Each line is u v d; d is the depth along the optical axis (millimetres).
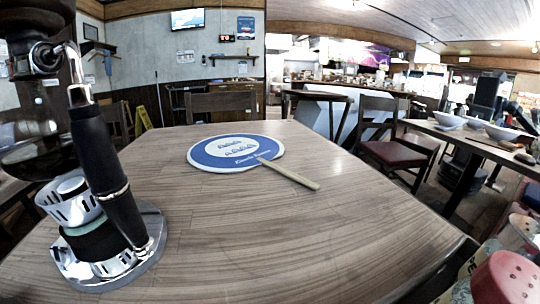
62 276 79
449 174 1185
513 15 861
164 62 2387
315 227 166
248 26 2461
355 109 1272
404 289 71
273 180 253
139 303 83
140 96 2490
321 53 4616
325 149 365
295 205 200
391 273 106
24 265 70
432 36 2732
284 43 4781
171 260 124
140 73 2344
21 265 68
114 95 2345
